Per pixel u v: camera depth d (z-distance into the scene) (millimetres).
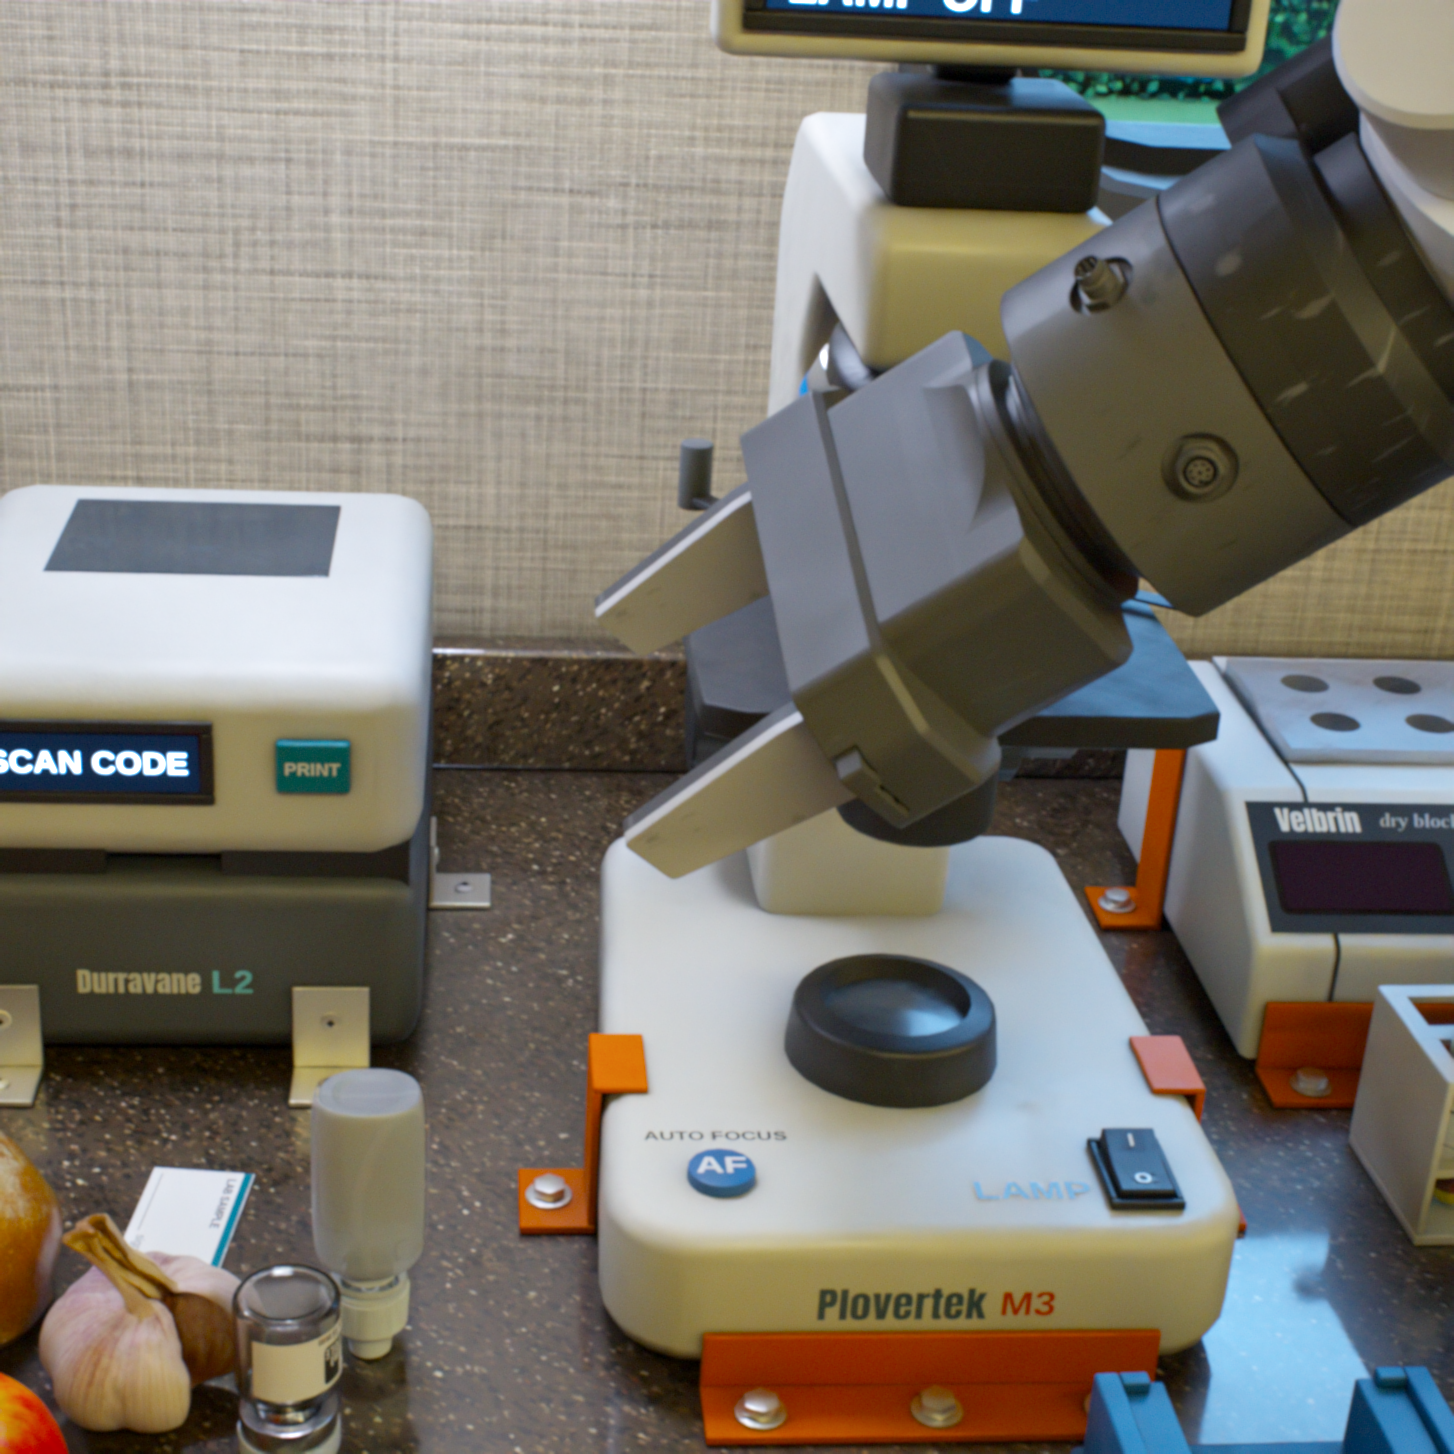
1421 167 479
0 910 794
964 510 538
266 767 783
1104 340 512
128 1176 766
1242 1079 857
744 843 581
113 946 803
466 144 965
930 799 547
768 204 985
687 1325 678
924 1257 674
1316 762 904
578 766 1060
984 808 712
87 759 775
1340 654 1091
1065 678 548
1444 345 501
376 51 948
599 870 977
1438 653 1095
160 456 1007
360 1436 660
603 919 844
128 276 976
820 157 714
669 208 983
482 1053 845
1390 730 921
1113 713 655
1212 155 1022
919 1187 694
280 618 813
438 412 1010
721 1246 669
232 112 953
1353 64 477
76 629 795
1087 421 513
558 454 1021
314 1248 737
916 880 841
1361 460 506
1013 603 527
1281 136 540
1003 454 533
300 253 978
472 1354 695
